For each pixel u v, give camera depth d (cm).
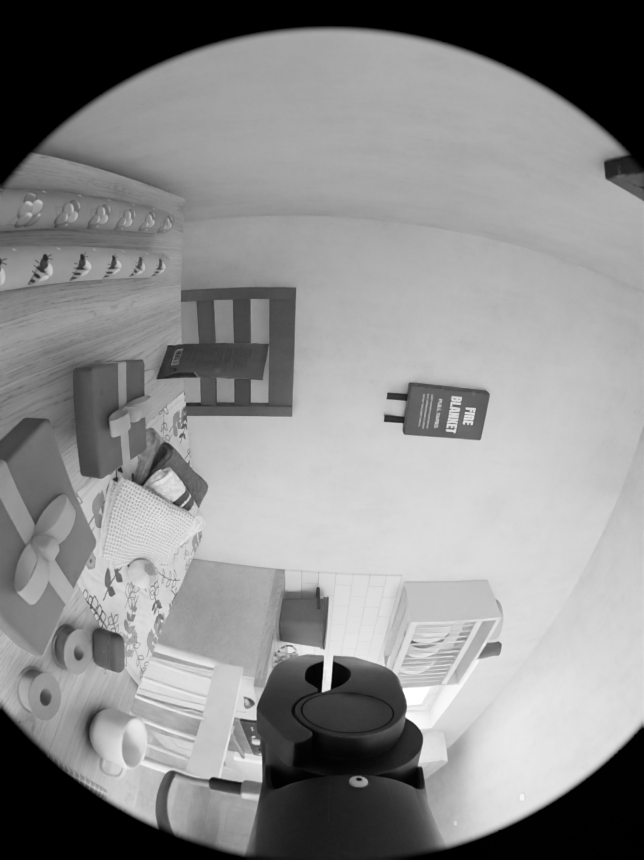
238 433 135.3
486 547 155.5
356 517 149.3
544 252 99.5
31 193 18.6
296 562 160.7
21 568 18.8
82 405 32.8
